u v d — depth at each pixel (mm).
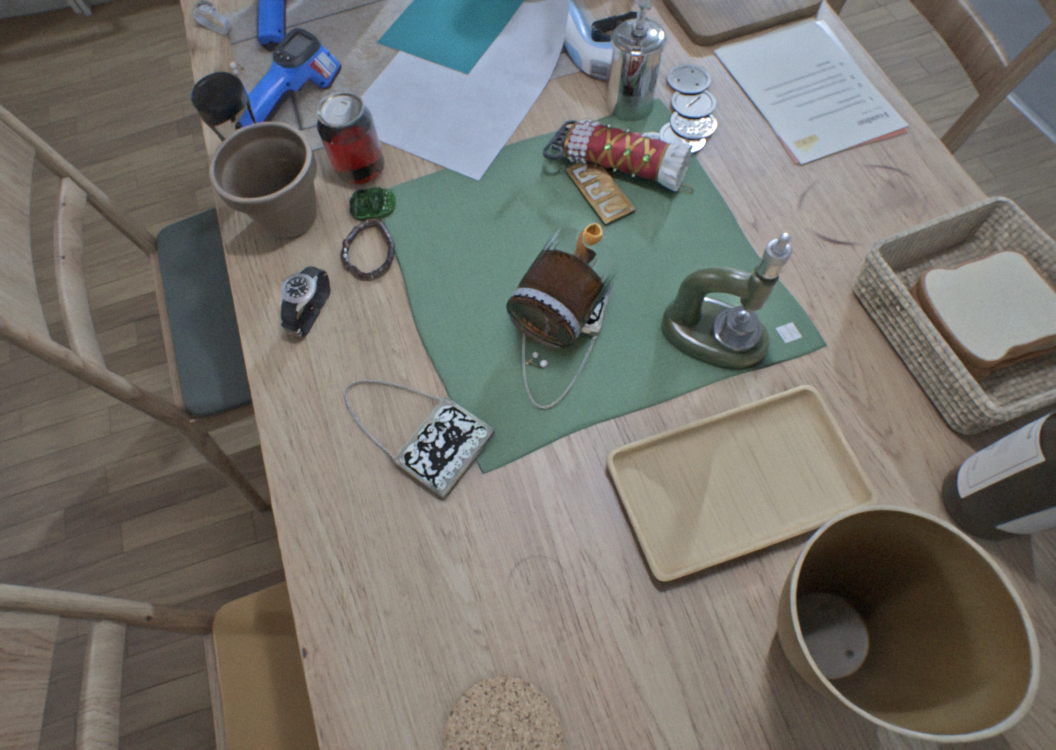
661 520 653
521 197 832
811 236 780
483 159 860
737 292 637
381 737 597
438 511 678
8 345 1684
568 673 608
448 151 870
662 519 653
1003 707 446
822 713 580
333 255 817
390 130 891
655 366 726
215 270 1171
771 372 714
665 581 635
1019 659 457
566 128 843
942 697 493
